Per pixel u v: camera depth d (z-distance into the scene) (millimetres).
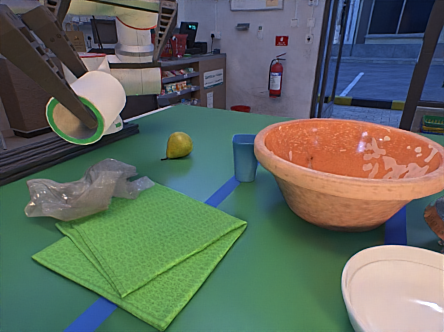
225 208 583
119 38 836
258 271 433
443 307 377
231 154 838
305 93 3741
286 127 658
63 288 408
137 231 494
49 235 510
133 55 835
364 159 644
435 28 3014
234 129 1053
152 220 524
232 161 793
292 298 392
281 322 361
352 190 409
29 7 239
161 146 894
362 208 457
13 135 3656
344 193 414
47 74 201
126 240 473
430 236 513
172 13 333
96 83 252
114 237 479
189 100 3536
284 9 3523
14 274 433
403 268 416
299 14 3468
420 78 3196
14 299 395
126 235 484
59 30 262
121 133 942
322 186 424
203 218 527
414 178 414
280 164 462
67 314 372
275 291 402
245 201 607
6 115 3547
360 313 358
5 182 671
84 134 252
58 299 392
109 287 398
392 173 590
